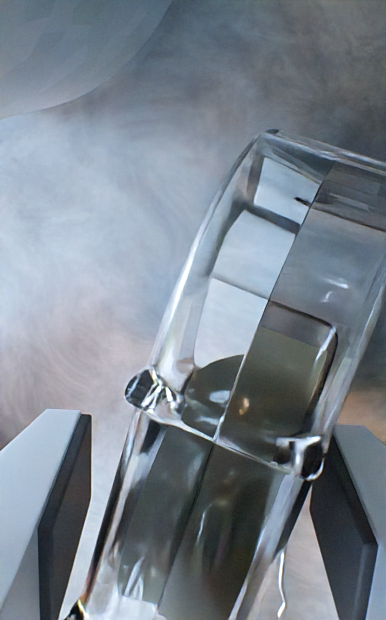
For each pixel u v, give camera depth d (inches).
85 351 6.62
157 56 5.28
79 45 4.21
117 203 5.89
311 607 6.81
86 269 6.26
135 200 5.81
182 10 5.08
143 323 6.26
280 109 5.09
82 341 6.59
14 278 6.60
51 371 6.88
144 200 5.78
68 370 6.79
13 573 2.84
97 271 6.22
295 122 5.09
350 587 3.43
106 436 6.94
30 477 3.58
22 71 3.86
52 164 5.97
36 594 3.29
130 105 5.51
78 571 7.87
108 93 5.54
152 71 5.34
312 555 6.56
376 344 5.52
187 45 5.16
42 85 4.38
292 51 4.91
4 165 6.16
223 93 5.20
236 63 5.08
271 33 4.91
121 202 5.87
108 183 5.85
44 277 6.47
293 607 6.89
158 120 5.47
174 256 5.88
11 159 6.11
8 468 3.65
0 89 3.89
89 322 6.47
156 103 5.42
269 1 4.84
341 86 4.88
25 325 6.77
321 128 5.04
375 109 4.85
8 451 3.83
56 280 6.43
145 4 4.64
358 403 5.77
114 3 4.18
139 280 6.10
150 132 5.53
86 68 4.70
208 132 5.36
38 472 3.63
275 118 5.13
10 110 4.61
